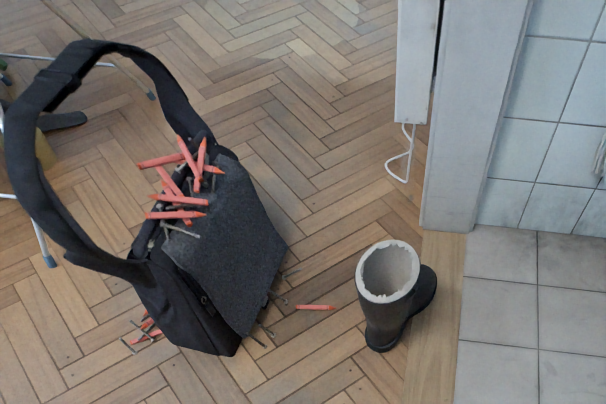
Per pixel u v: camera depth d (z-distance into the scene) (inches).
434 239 46.55
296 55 59.94
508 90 33.45
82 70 26.91
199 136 33.25
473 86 33.25
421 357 40.65
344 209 48.34
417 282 32.90
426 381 39.63
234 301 37.61
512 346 41.20
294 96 56.31
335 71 58.57
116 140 52.50
